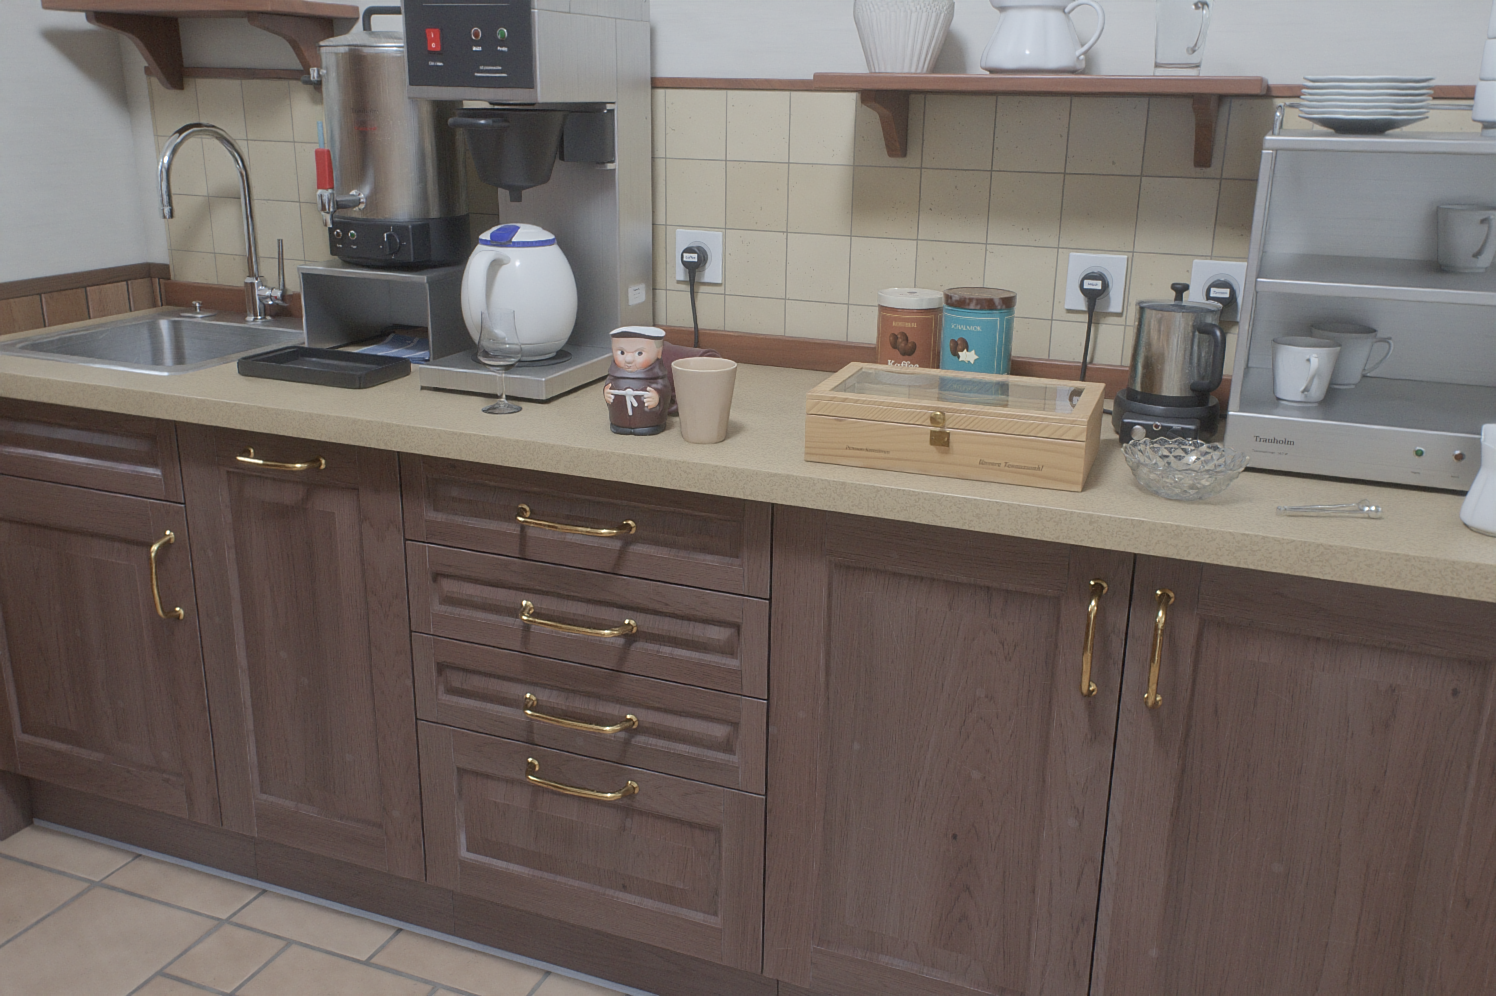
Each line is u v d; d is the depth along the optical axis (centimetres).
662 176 215.5
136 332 242.3
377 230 204.9
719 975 194.1
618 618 176.0
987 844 164.0
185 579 204.3
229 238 252.8
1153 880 156.8
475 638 185.9
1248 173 182.5
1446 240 160.0
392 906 216.1
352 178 204.5
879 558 158.8
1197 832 153.5
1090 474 157.5
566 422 177.5
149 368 203.5
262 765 210.1
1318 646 142.7
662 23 209.3
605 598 175.7
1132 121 186.2
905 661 161.4
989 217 197.3
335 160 205.9
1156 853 155.7
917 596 158.7
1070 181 191.6
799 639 166.0
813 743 169.5
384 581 189.3
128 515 205.2
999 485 152.5
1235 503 147.3
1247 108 180.3
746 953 182.8
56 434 206.7
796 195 207.8
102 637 215.2
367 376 194.1
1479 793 140.0
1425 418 155.5
